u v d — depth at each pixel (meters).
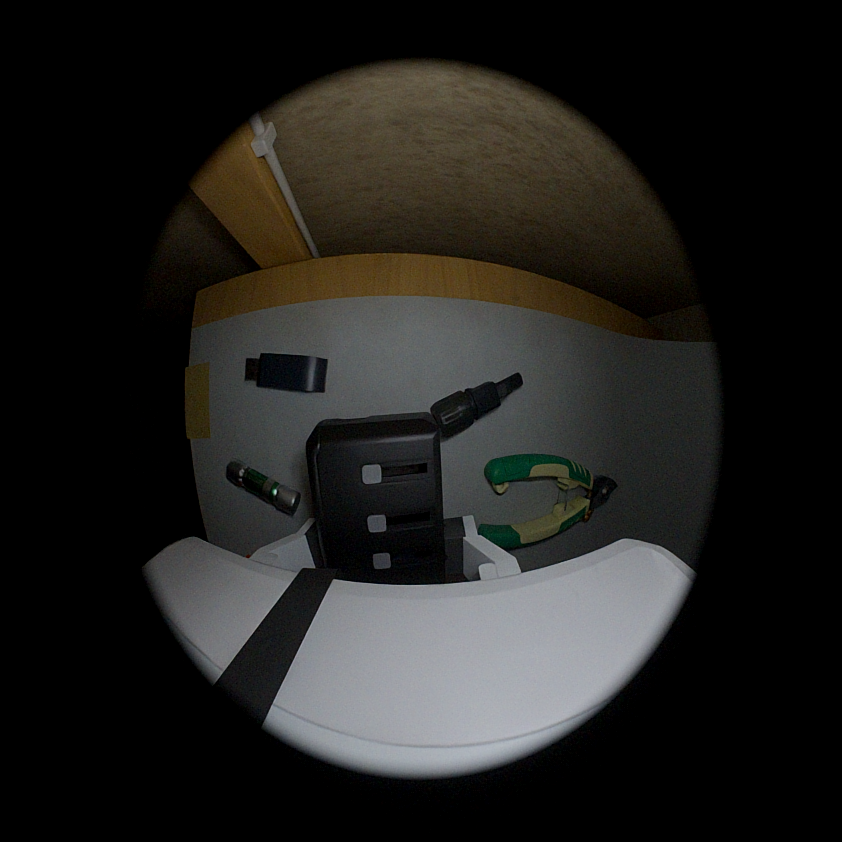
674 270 0.101
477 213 0.125
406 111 0.054
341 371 0.127
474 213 0.125
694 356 0.115
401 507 0.080
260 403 0.120
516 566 0.061
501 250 0.165
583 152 0.055
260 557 0.070
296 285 0.120
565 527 0.137
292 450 0.124
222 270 0.134
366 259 0.126
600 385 0.155
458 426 0.121
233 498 0.118
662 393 0.147
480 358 0.138
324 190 0.096
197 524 0.726
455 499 0.140
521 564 0.151
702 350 0.105
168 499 0.685
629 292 0.175
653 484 0.154
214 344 0.111
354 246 0.158
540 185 0.089
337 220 0.125
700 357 0.108
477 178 0.094
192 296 0.147
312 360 0.117
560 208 0.102
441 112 0.055
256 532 0.122
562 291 0.147
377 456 0.078
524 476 0.129
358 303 0.126
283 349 0.120
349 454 0.077
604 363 0.155
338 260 0.123
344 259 0.124
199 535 0.728
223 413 0.115
